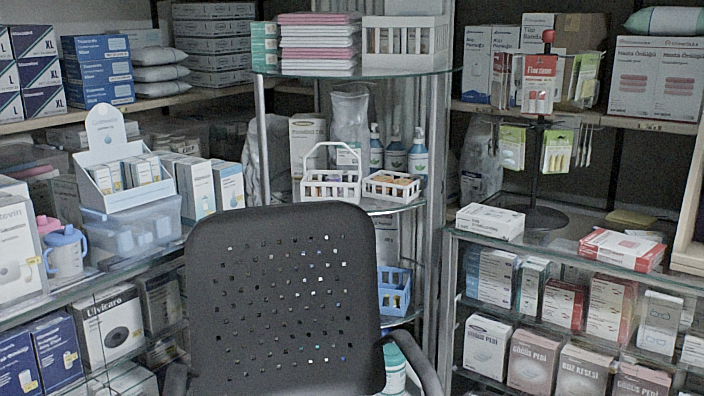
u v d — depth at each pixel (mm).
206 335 1446
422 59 1590
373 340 1557
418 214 2237
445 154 2173
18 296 1222
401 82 2141
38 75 1848
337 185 1697
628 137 2168
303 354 1556
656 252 1400
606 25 1990
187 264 1359
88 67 1950
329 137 1982
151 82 2205
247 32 2500
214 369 1470
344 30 1583
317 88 2366
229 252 1417
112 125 1503
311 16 1588
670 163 2109
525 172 2439
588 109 2011
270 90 3128
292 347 1547
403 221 2293
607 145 2219
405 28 1578
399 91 2154
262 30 1662
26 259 1221
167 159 1621
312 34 1604
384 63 1624
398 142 1923
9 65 1751
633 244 1447
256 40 1675
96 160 1489
